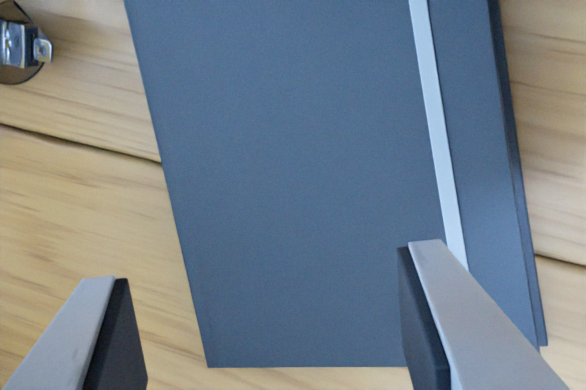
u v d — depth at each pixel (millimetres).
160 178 260
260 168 230
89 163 268
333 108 218
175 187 242
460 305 117
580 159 214
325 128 220
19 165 278
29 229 284
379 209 221
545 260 225
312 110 220
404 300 133
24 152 276
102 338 121
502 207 209
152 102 237
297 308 238
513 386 100
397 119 212
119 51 253
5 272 292
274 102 224
